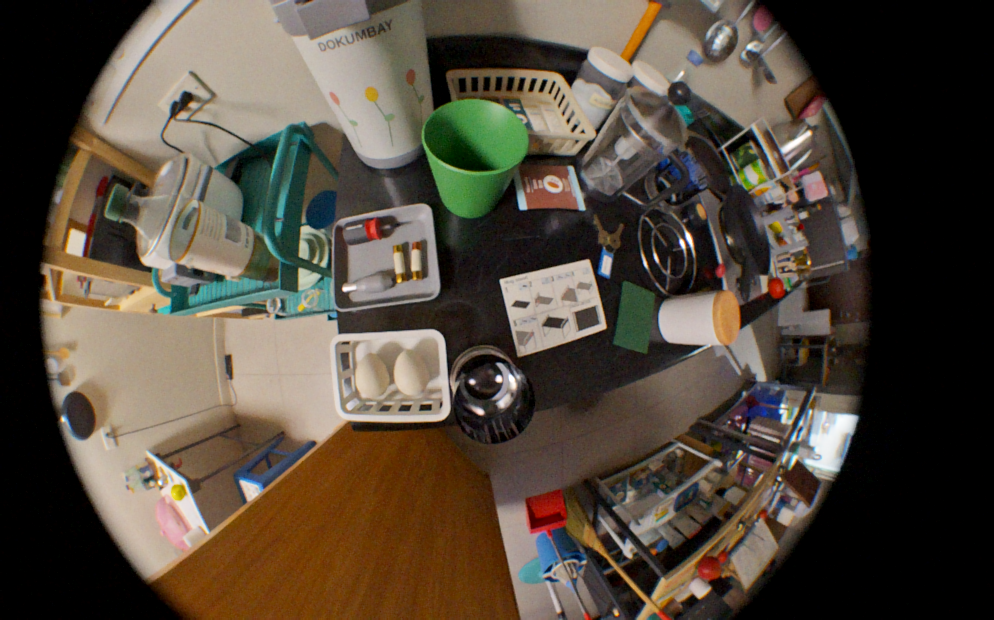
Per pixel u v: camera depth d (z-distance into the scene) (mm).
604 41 200
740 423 836
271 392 1062
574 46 222
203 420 770
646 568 578
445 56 244
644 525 585
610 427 1040
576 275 276
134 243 185
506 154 235
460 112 203
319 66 129
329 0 53
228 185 261
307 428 1039
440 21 193
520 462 1023
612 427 1040
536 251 282
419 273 261
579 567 676
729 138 291
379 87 166
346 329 269
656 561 319
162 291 233
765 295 275
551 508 971
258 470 979
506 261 280
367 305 255
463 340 267
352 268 275
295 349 1100
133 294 234
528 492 995
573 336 266
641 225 289
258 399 1053
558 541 812
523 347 265
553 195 283
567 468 1012
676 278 265
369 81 155
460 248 282
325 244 673
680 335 228
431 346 262
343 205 291
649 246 285
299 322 1120
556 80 278
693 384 1058
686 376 1068
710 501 478
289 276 278
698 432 916
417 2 105
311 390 1070
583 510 791
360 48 119
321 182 517
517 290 274
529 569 864
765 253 236
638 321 261
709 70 154
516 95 317
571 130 312
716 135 306
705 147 303
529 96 317
